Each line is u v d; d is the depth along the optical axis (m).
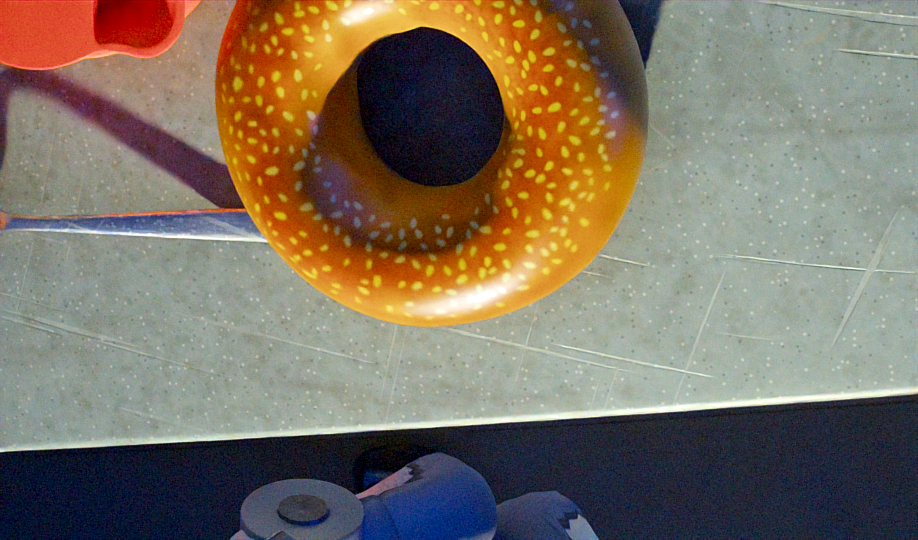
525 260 0.413
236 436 0.494
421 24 0.414
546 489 1.509
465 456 1.525
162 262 0.485
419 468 0.252
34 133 0.487
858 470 1.411
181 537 1.650
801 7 0.408
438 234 0.419
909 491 1.402
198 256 0.480
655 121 0.428
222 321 0.484
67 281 0.497
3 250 0.501
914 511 1.405
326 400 0.480
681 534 1.480
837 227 0.420
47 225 0.478
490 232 0.413
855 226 0.419
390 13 0.411
